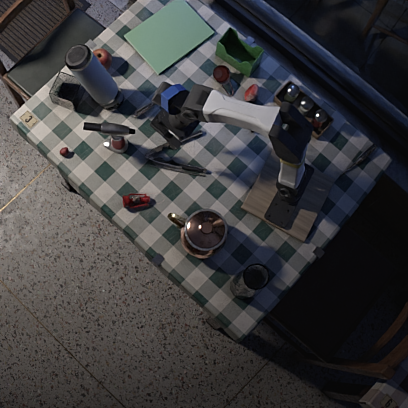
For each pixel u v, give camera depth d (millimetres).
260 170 1777
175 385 2200
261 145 1809
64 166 1858
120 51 1997
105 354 2288
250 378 2171
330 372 2131
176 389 2193
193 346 2258
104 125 1738
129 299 2372
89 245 2486
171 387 2199
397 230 2301
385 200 2224
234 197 1753
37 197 2599
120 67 1974
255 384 2158
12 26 2960
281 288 1622
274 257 1663
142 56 1975
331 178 1724
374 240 2330
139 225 1755
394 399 1430
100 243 2485
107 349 2295
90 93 1837
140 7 2057
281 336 2064
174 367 2232
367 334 2171
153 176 1812
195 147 1833
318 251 1650
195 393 2176
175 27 1999
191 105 1493
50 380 2265
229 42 1960
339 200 1704
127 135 1747
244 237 1700
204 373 2206
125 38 2015
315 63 2093
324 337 1798
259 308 1607
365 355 1608
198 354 2242
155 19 2020
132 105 1915
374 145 1736
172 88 1558
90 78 1765
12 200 2606
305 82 2132
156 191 1791
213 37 1979
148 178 1811
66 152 1855
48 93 1965
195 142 1840
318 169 1753
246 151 1807
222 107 1451
